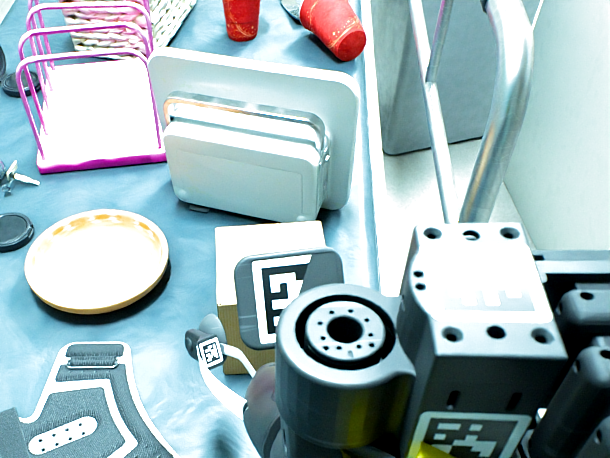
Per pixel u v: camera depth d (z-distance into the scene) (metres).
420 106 1.956
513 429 0.193
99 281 0.727
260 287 0.314
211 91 0.717
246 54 1.055
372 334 0.204
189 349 0.500
